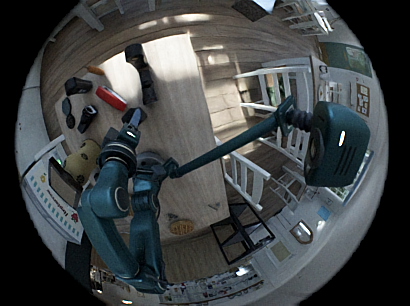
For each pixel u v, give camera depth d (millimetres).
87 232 68
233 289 1404
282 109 152
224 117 1311
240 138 217
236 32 928
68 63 437
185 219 681
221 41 949
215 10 740
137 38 705
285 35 1043
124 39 657
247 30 936
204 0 636
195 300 1121
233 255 1684
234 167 832
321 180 68
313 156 77
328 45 968
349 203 1259
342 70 998
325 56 1359
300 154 1085
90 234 69
